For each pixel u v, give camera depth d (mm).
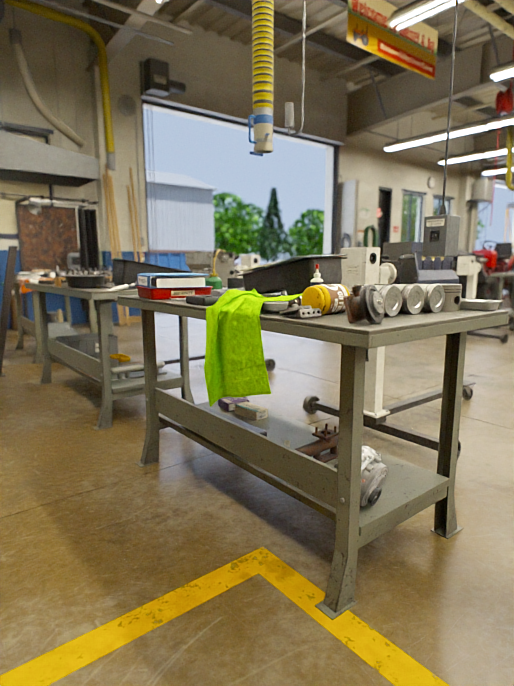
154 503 1939
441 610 1340
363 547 1637
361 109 10660
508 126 9687
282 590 1422
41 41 6827
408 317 1338
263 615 1322
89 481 2135
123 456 2411
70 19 5861
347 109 10968
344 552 1333
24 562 1557
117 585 1445
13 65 6649
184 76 7986
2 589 1428
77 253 7266
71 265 7217
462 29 8376
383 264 2603
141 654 1190
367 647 1211
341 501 1312
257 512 1868
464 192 14418
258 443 1646
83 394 3552
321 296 1346
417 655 1186
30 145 6044
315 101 10320
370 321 1193
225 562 1556
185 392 3153
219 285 2464
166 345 5667
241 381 1511
